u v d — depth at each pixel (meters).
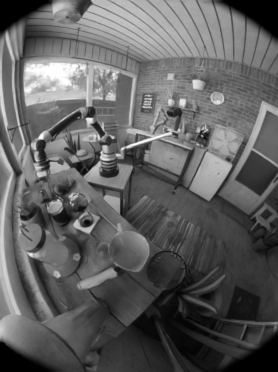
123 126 2.481
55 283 0.181
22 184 0.452
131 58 1.313
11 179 0.386
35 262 0.206
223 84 0.889
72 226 0.353
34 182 0.916
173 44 0.671
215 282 0.381
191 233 1.195
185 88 1.373
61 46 0.465
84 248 0.298
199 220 1.374
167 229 1.234
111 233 0.360
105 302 0.168
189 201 1.685
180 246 1.054
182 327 0.264
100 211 0.431
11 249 0.171
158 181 2.051
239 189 1.511
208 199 1.659
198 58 0.828
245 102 0.808
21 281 0.123
